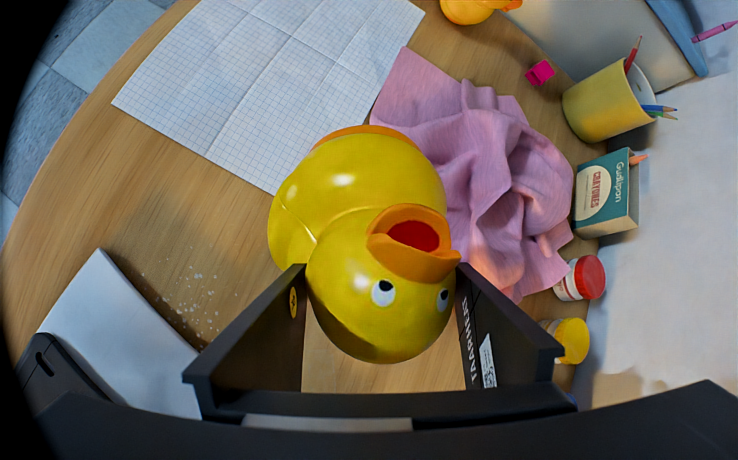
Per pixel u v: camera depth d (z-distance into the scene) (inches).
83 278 5.77
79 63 21.26
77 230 6.13
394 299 3.82
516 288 12.43
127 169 7.05
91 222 6.38
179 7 8.04
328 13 10.82
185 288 7.57
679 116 15.55
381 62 11.62
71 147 6.13
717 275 11.04
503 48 15.37
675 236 13.38
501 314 3.03
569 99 16.34
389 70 11.73
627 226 13.69
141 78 7.34
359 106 10.90
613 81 14.18
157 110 7.58
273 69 9.55
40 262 5.39
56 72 19.70
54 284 5.57
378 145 4.79
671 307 12.20
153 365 6.42
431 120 12.23
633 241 15.18
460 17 13.02
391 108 11.49
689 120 14.90
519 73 15.58
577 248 15.40
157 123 7.57
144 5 25.25
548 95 16.46
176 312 7.34
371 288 3.80
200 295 7.74
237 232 8.49
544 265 13.90
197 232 7.93
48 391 4.46
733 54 13.39
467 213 11.79
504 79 14.89
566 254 14.91
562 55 17.71
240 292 8.30
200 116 8.25
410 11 12.77
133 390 6.01
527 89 15.63
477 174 11.89
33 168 18.50
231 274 8.25
